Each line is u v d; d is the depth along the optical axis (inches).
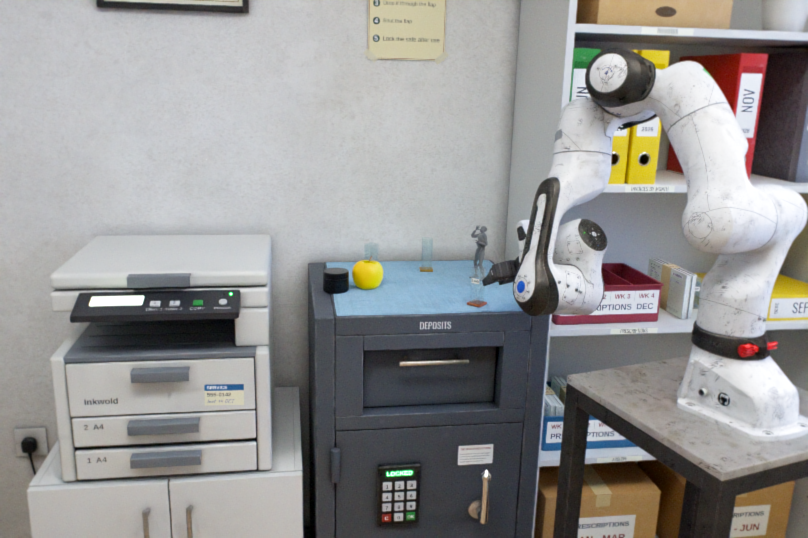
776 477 44.12
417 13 76.15
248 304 63.47
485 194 82.48
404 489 67.30
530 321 65.45
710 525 43.14
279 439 72.10
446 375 67.18
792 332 86.93
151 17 72.50
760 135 80.23
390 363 66.02
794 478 44.86
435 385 67.27
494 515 70.18
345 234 81.19
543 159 71.26
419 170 80.61
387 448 66.56
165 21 72.78
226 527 66.08
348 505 67.46
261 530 66.70
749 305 47.49
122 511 64.12
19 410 80.68
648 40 74.67
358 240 81.60
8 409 80.46
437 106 79.10
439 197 81.75
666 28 66.50
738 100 69.89
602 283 54.40
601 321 74.65
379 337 63.61
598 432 78.45
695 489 62.67
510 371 66.41
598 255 53.36
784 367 88.44
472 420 67.11
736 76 69.52
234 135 76.63
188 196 77.52
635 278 80.31
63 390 61.12
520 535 71.19
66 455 62.63
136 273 61.69
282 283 81.53
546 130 70.31
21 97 72.56
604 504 80.06
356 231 81.30
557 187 52.75
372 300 67.29
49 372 80.10
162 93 74.48
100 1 70.83
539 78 72.01
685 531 64.18
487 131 80.65
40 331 78.80
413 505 67.71
